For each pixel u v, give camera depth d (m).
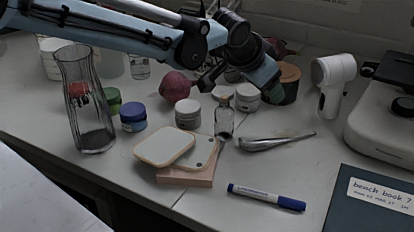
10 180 0.624
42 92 0.914
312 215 0.613
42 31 0.380
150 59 1.049
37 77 0.971
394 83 0.670
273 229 0.592
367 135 0.695
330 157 0.725
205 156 0.689
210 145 0.714
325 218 0.592
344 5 1.043
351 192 0.635
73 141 0.765
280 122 0.815
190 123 0.781
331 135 0.779
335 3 1.052
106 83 0.947
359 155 0.729
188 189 0.660
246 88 0.841
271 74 0.641
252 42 0.596
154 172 0.693
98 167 0.704
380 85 0.833
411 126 0.714
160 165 0.655
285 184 0.669
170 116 0.833
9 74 0.984
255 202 0.636
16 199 0.591
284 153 0.735
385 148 0.685
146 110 0.852
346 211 0.602
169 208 0.627
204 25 0.463
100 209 0.868
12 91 0.918
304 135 0.779
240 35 0.557
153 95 0.902
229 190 0.646
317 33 1.086
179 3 1.270
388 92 0.810
